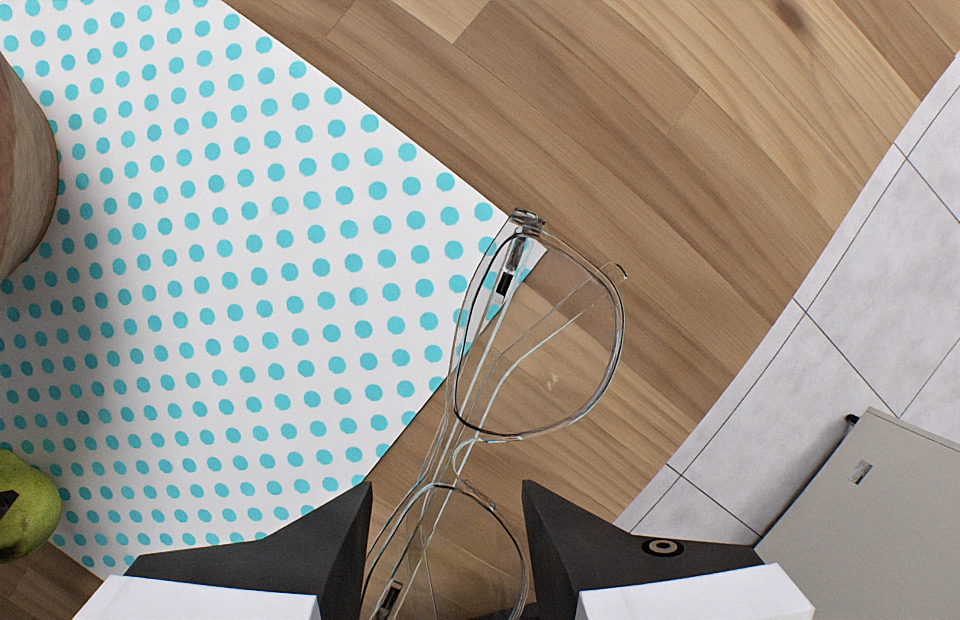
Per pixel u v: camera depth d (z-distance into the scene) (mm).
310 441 328
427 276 315
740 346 334
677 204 317
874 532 1013
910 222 1255
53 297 307
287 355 319
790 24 301
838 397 1327
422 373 324
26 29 279
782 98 309
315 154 302
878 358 1315
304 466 331
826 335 1295
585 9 297
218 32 287
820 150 315
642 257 322
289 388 322
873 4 300
